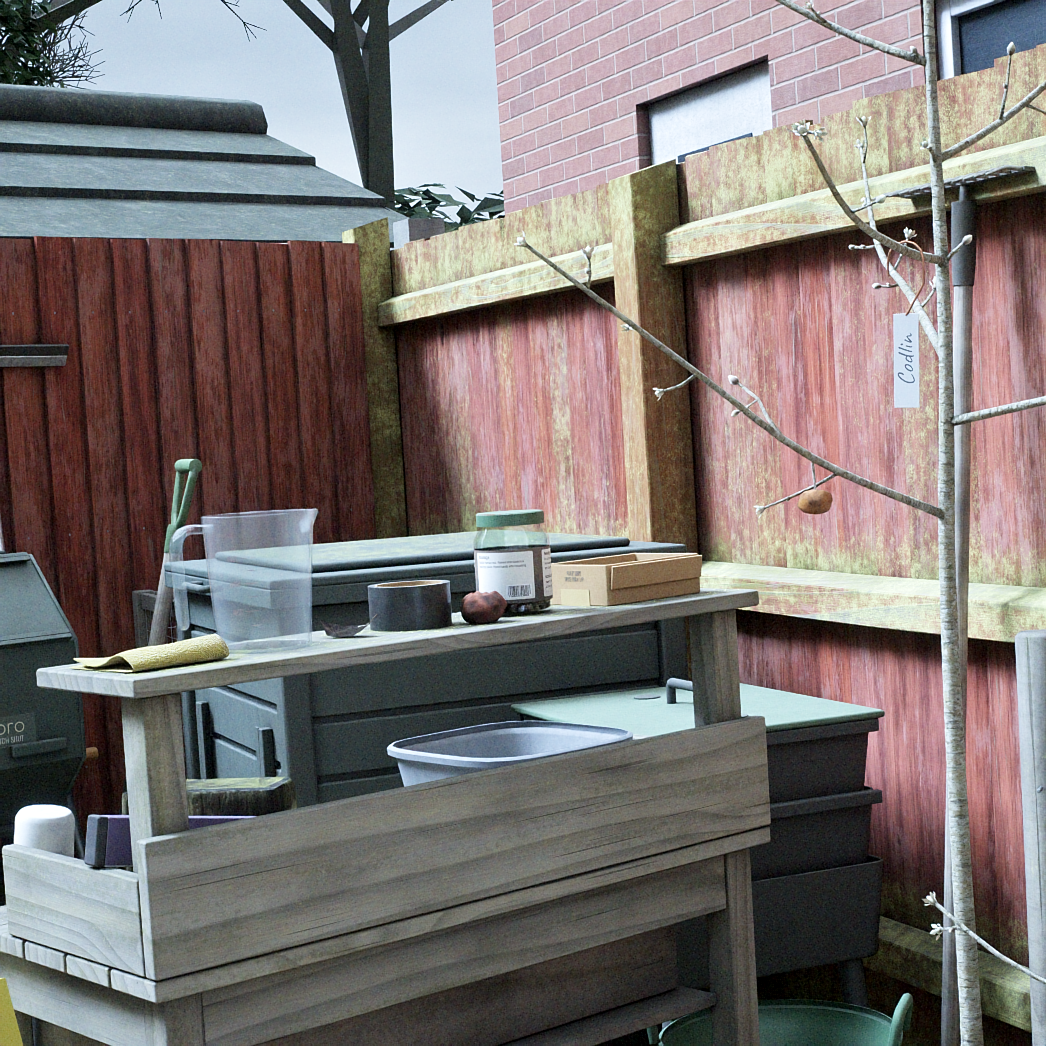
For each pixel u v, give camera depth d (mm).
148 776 2018
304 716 3343
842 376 3407
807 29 5822
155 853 1996
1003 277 2989
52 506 4777
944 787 3222
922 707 3256
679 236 3801
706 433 3865
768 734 3027
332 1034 2256
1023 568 2984
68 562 4797
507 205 7948
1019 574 3007
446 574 3424
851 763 3107
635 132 6881
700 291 3849
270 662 2087
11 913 2216
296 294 5228
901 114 3191
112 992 2110
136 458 4920
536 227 4542
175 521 4403
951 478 1942
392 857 2189
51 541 4780
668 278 3885
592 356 4313
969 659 3134
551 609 2470
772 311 3617
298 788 3342
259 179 6908
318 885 2125
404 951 2230
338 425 5314
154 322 4950
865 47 5554
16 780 3993
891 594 3227
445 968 2267
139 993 2020
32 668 3983
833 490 3468
